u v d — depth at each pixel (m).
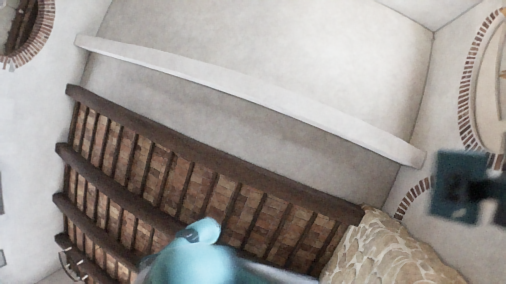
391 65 2.591
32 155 2.751
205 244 0.060
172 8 3.093
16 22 2.678
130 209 3.005
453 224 1.305
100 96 3.436
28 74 2.212
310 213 2.913
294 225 2.952
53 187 3.479
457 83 1.750
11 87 1.948
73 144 3.649
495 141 1.126
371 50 2.631
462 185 0.183
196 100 3.096
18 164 2.429
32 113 2.548
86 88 3.508
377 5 2.546
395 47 2.556
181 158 3.187
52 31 2.349
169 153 3.136
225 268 0.056
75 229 3.824
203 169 3.126
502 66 1.133
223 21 2.963
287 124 2.902
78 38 2.916
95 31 3.329
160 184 3.274
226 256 0.065
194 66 2.535
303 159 2.892
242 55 2.947
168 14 3.110
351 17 2.642
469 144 1.405
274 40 2.859
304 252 2.951
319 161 2.857
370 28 2.604
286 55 2.846
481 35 1.321
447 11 1.813
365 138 2.251
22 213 2.602
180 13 3.072
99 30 3.403
